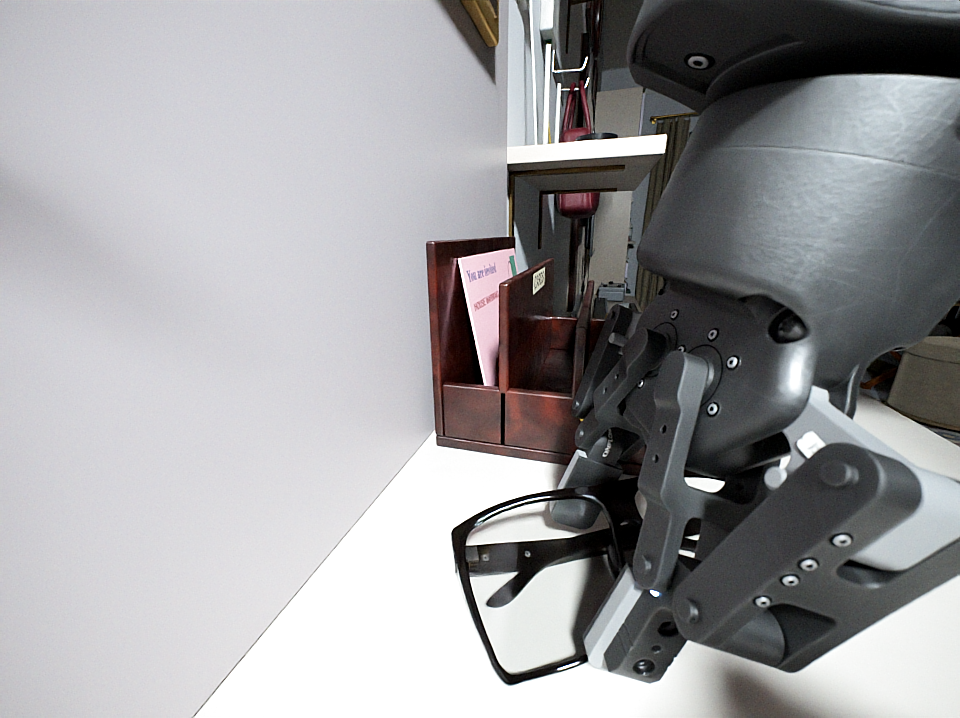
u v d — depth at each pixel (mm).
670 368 119
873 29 80
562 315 1641
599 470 180
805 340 92
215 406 127
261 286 140
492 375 323
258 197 136
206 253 120
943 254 85
